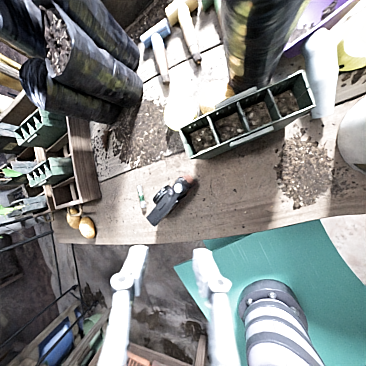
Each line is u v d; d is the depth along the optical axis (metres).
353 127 0.189
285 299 0.375
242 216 0.301
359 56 0.184
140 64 0.339
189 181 0.293
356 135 0.185
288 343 0.277
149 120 0.344
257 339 0.299
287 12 0.108
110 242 0.458
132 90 0.306
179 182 0.269
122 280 0.071
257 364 0.284
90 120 0.327
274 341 0.282
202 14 0.270
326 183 0.231
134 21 0.330
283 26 0.117
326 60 0.180
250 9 0.103
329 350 0.394
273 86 0.154
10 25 0.219
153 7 0.304
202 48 0.281
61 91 0.225
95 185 0.426
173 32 0.298
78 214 0.419
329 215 0.236
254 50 0.143
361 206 0.219
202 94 0.267
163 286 1.200
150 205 0.378
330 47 0.178
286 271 0.407
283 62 0.233
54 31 0.189
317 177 0.235
